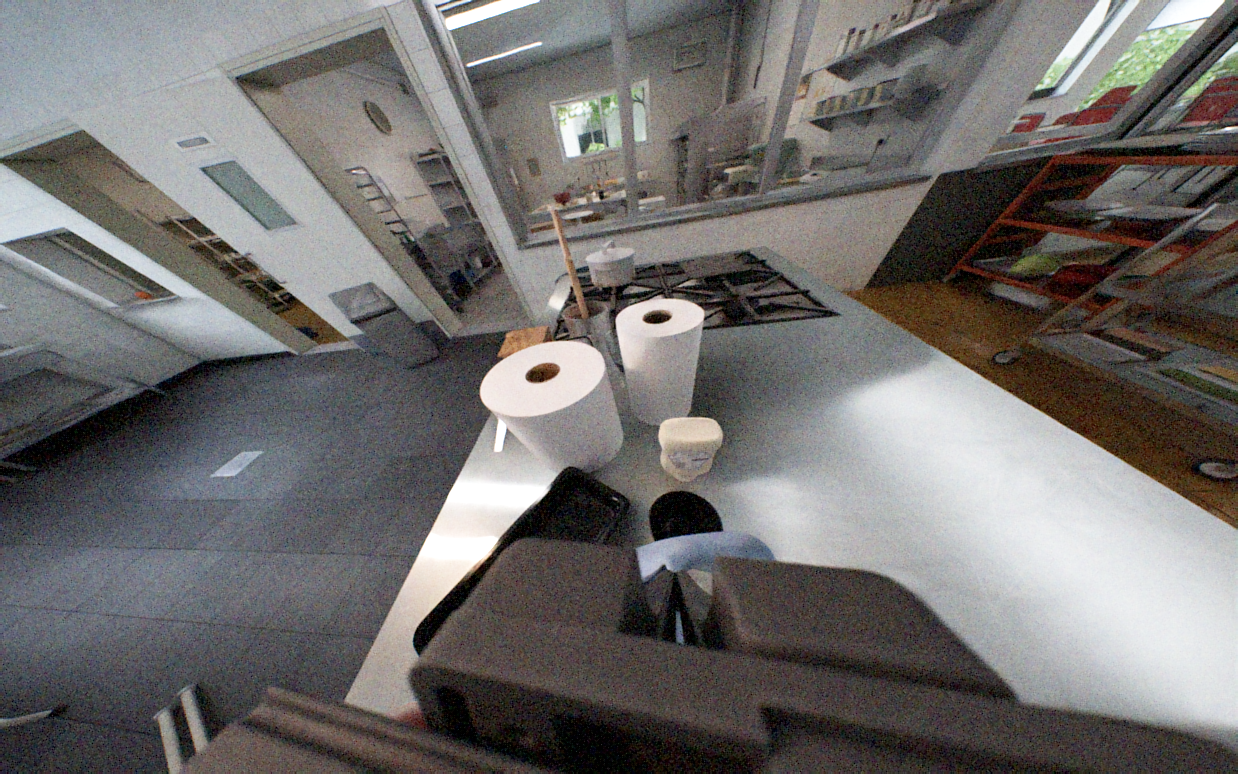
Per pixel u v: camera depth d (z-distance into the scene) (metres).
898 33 1.566
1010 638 0.230
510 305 3.385
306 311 4.873
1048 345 1.243
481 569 0.309
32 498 1.940
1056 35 1.240
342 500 1.472
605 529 0.348
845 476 0.354
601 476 0.413
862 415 0.420
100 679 1.013
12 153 1.739
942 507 0.310
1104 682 0.206
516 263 2.224
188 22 1.299
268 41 1.337
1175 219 1.304
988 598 0.250
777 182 2.338
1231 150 1.111
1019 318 1.701
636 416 0.491
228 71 1.418
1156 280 1.049
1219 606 0.225
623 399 0.537
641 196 5.645
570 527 0.361
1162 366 1.068
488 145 1.712
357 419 2.033
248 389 2.751
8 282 2.395
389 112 3.349
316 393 2.451
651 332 0.313
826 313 0.650
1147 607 0.231
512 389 0.317
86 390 2.682
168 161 1.606
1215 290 0.957
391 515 1.350
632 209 1.973
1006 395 0.406
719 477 0.381
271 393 2.597
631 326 0.332
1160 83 1.449
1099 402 1.202
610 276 0.955
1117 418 1.137
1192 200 1.397
